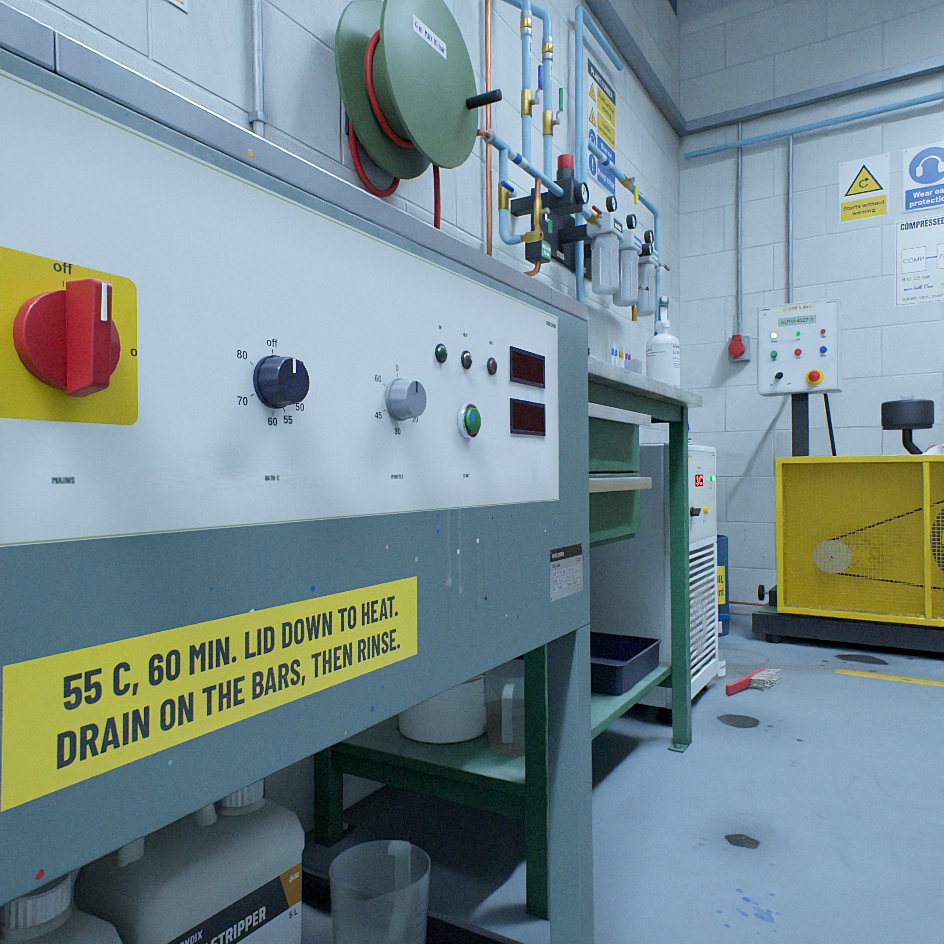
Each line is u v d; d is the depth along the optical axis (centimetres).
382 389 53.8
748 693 235.0
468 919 117.5
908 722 208.8
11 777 31.8
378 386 53.4
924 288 328.3
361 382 51.7
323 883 102.0
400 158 161.8
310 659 47.2
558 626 80.2
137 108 37.2
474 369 65.2
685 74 381.7
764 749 188.0
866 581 284.9
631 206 318.5
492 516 67.8
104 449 35.3
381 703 53.5
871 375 338.6
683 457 189.7
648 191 339.1
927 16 329.2
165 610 38.2
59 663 33.5
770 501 360.1
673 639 191.0
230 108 131.3
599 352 285.0
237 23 133.0
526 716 118.8
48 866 33.2
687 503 191.7
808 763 179.3
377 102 151.5
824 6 349.6
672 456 191.1
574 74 265.1
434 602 59.5
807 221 352.3
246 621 42.7
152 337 37.6
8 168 31.9
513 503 71.3
